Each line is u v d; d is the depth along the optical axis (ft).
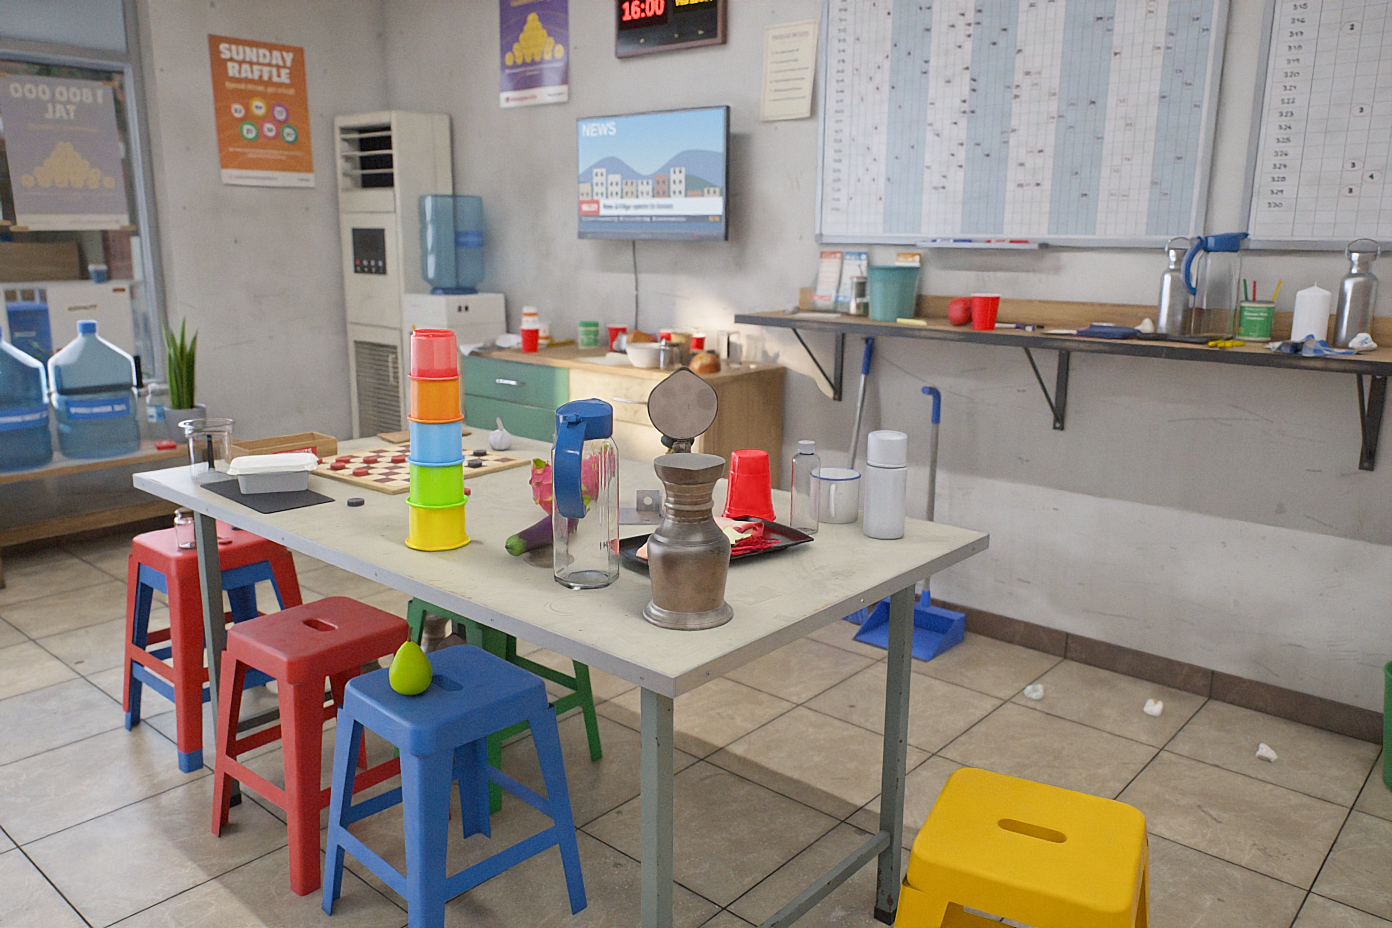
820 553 5.504
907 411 11.098
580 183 13.179
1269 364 7.712
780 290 11.942
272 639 6.808
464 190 15.404
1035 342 8.845
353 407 16.430
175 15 13.841
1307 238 8.415
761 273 12.081
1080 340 8.593
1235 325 8.847
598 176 12.954
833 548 5.592
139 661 8.457
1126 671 9.940
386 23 16.021
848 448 11.660
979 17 9.894
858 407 11.254
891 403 11.211
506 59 14.349
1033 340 8.854
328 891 6.397
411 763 5.653
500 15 14.300
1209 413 9.141
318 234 15.751
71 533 13.763
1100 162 9.370
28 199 13.293
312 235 15.683
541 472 6.083
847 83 10.916
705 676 4.111
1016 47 9.708
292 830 6.595
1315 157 8.297
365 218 15.387
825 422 11.810
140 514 13.482
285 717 6.564
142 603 8.656
